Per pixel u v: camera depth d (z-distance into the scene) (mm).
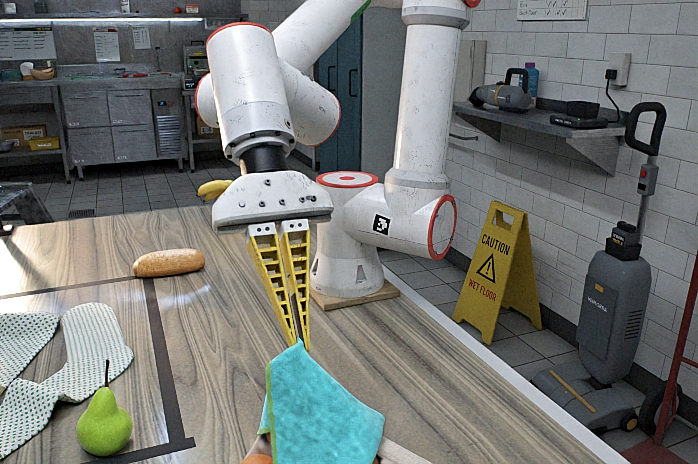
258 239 569
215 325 977
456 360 877
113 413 664
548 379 2072
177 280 1152
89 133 4866
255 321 992
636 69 1957
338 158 3521
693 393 1895
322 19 847
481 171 2913
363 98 3105
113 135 4987
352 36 3088
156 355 883
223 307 1041
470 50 2708
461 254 3189
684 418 1937
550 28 2322
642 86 1943
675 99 1830
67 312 1001
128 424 674
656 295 1996
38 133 4969
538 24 2385
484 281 2486
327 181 1030
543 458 671
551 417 749
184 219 1527
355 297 1054
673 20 1797
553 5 2275
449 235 1003
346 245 1035
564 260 2421
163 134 5153
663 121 1705
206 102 753
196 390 798
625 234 1790
